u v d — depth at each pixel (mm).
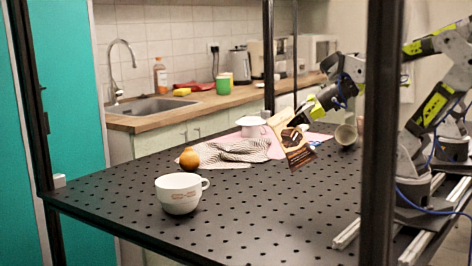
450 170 1304
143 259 1907
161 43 2599
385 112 621
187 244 979
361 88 1090
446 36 893
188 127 2021
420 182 1001
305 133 1902
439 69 3257
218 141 1827
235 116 2304
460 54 880
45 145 1306
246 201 1203
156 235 1027
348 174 1381
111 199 1254
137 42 2454
